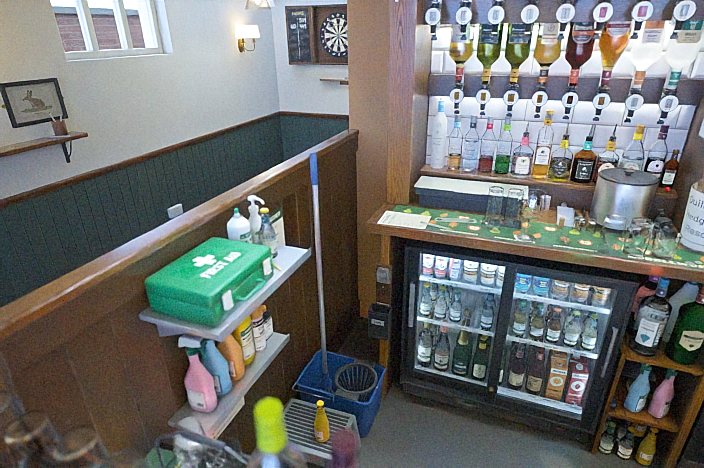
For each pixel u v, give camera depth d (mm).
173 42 3730
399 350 2495
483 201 1982
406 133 1976
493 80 2025
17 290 2833
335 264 2465
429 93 2155
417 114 2030
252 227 1447
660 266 1552
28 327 898
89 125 3130
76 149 3066
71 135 2883
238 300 1172
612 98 1881
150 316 1169
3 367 877
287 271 1367
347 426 1908
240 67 4613
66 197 3049
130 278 1123
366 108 2393
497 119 2115
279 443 524
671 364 1707
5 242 2725
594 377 1847
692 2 1467
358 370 2256
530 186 2060
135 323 1176
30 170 2801
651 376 2051
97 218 3298
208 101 4236
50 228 2976
